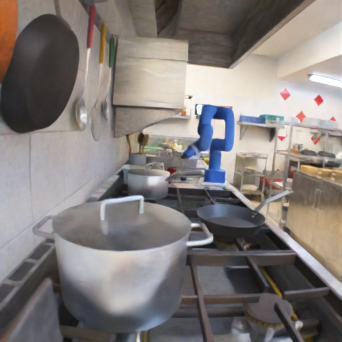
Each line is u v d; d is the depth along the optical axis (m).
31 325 0.139
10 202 0.433
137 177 1.134
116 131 1.397
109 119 1.286
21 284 0.375
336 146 5.318
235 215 0.965
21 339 0.123
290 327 0.385
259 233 0.950
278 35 3.731
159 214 0.474
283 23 1.471
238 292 0.913
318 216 2.445
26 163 0.492
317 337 0.505
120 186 1.355
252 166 5.030
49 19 0.378
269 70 4.976
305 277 0.608
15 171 0.449
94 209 0.467
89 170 0.986
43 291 0.164
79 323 0.637
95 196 0.963
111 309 0.347
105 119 1.196
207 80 4.956
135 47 1.234
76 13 0.654
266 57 4.928
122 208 0.484
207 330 0.382
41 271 0.457
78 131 0.821
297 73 4.297
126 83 1.263
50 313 0.172
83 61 0.789
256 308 0.482
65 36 0.409
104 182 1.268
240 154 4.852
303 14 2.834
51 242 0.547
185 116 4.757
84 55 0.790
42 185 0.576
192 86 4.962
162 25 2.141
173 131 5.090
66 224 0.393
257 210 0.919
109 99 1.242
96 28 0.874
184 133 5.107
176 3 1.969
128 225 0.402
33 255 0.476
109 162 1.362
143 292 0.355
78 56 0.503
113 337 0.348
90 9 0.721
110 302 0.345
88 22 0.731
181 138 4.820
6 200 0.419
